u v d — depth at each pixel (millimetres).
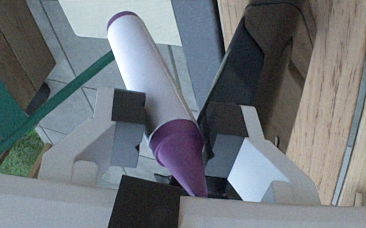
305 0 202
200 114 173
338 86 249
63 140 104
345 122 273
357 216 94
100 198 84
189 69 293
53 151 100
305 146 313
